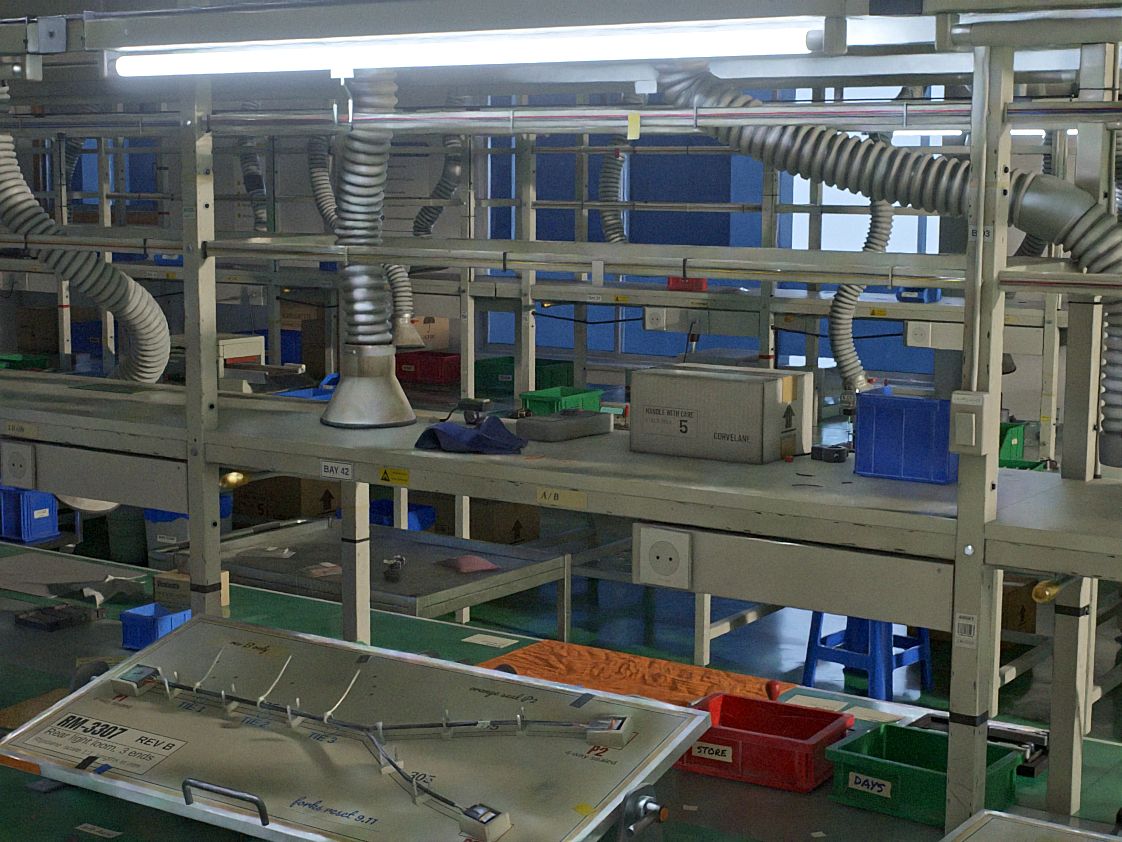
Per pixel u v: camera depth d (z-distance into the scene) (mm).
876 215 6188
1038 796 2839
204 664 2883
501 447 2926
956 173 2600
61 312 8698
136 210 12857
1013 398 9082
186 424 3214
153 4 3253
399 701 2678
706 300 6716
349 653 2848
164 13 2725
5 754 2697
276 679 2714
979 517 2360
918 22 2190
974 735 2397
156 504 3222
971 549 2366
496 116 2731
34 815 2724
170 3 3229
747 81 3165
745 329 6635
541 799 2375
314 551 4618
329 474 2986
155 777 2571
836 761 2797
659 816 2313
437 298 7415
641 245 3082
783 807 2786
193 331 3123
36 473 3394
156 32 2708
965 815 2417
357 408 3179
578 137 7386
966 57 2839
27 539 7850
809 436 2930
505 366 7943
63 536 7972
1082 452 2683
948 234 9462
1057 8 1979
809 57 2988
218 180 12331
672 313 6801
